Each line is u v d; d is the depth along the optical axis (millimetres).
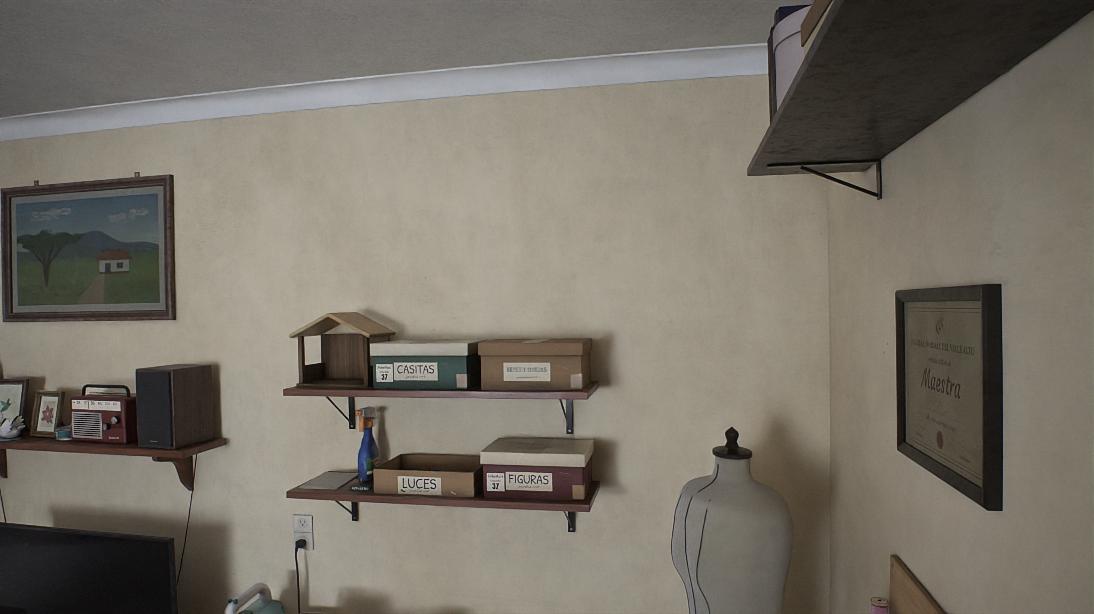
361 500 1908
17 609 2119
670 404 1993
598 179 2024
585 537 2046
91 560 2057
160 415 2071
